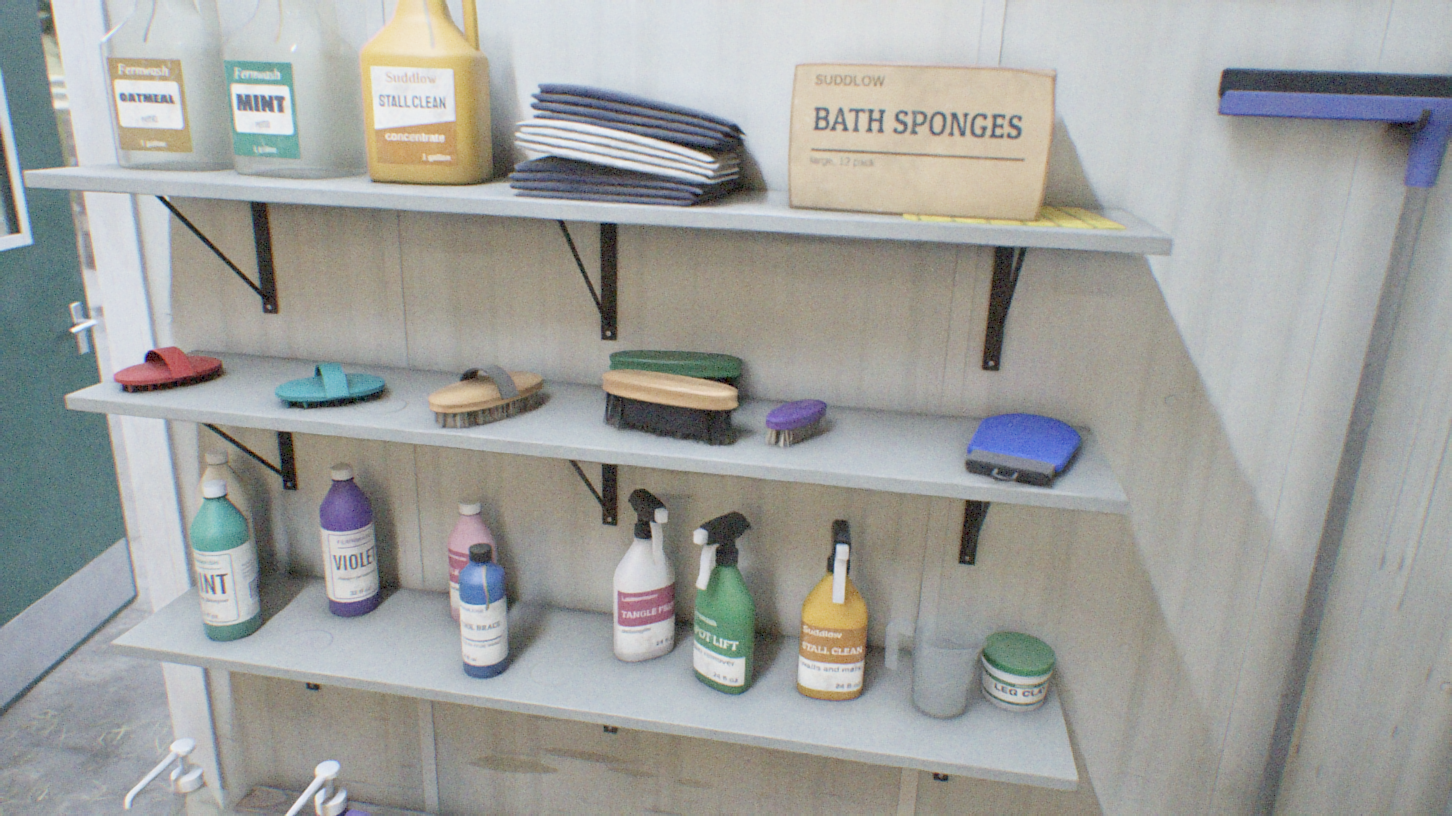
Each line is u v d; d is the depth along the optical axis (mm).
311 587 1696
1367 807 1515
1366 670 1450
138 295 1614
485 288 1515
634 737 1721
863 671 1438
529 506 1618
